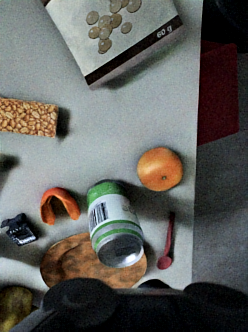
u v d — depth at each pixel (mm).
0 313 399
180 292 65
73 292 64
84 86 266
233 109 598
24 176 322
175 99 279
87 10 196
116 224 239
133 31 211
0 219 359
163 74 264
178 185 345
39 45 242
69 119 284
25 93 266
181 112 288
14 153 303
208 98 579
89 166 320
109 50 219
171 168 272
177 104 282
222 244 1556
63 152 307
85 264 418
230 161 1222
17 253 401
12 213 354
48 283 420
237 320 54
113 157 315
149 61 256
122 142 304
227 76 555
